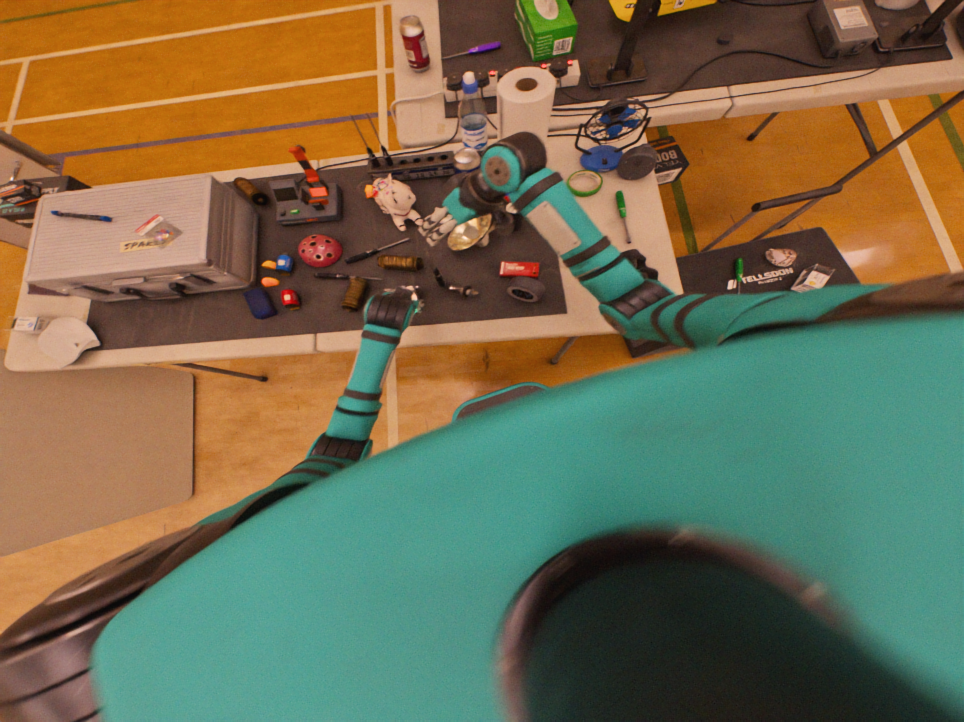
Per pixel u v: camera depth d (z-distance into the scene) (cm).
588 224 40.8
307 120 188.3
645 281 43.4
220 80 201.3
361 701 7.3
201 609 8.0
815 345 8.0
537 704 5.3
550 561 7.4
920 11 81.5
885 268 141.2
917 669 6.5
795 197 77.9
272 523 8.4
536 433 8.1
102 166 195.9
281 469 148.0
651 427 7.9
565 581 7.4
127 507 122.8
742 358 8.1
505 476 8.0
